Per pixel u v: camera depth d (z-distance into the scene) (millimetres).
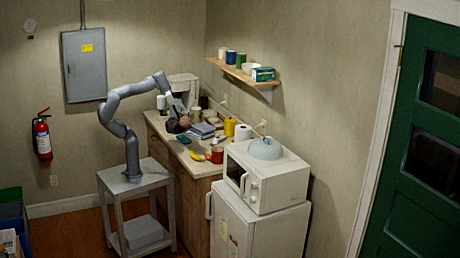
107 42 3155
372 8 1807
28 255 2624
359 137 2036
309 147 2442
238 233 2313
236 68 2849
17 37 2765
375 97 1893
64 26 2929
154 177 2802
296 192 2307
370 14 1827
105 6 3035
